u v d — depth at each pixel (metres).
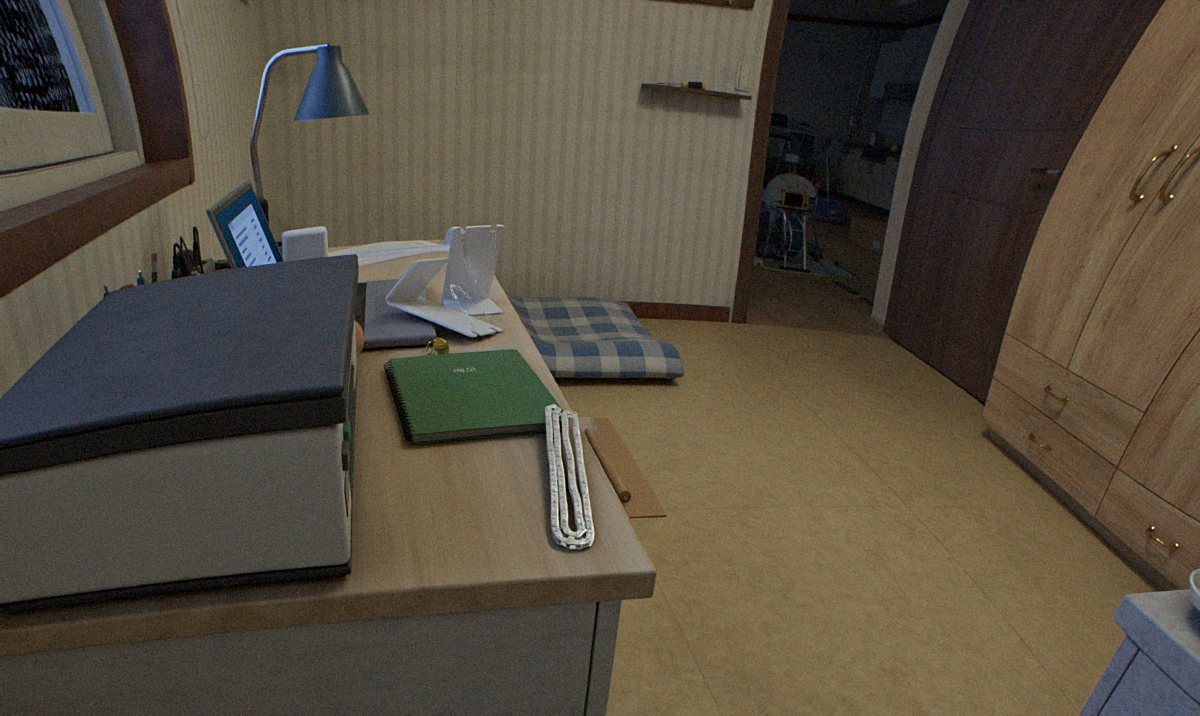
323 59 1.033
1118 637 1.727
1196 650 0.465
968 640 1.684
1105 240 1.895
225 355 0.506
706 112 2.698
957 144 2.697
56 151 1.025
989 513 2.176
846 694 1.534
